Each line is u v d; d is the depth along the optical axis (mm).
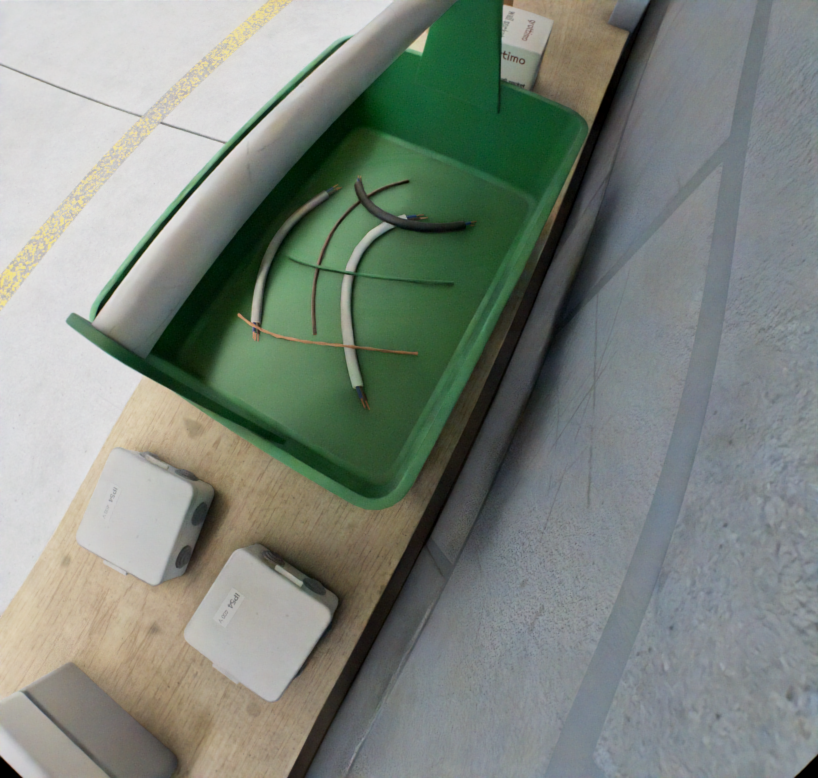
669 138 231
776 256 89
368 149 434
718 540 71
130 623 294
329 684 287
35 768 207
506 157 390
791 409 67
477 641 167
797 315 75
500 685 124
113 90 752
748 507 68
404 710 207
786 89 115
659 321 148
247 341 364
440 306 378
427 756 144
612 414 156
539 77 493
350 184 418
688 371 114
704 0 294
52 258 622
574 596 114
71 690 261
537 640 120
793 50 121
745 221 110
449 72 328
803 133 97
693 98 212
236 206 154
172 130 711
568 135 329
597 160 575
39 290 603
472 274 389
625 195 297
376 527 326
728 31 200
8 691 274
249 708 279
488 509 283
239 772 264
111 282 255
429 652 227
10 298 598
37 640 286
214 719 275
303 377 356
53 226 642
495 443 387
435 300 380
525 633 130
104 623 293
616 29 541
